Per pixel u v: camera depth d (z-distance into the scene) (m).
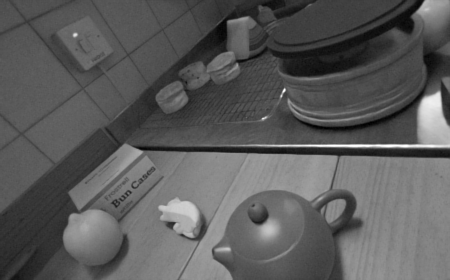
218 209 0.320
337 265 0.213
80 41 0.520
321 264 0.181
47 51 0.511
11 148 0.464
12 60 0.467
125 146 0.447
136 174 0.398
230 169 0.368
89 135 0.557
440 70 0.329
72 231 0.297
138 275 0.298
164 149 0.528
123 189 0.388
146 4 0.694
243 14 0.902
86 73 0.569
